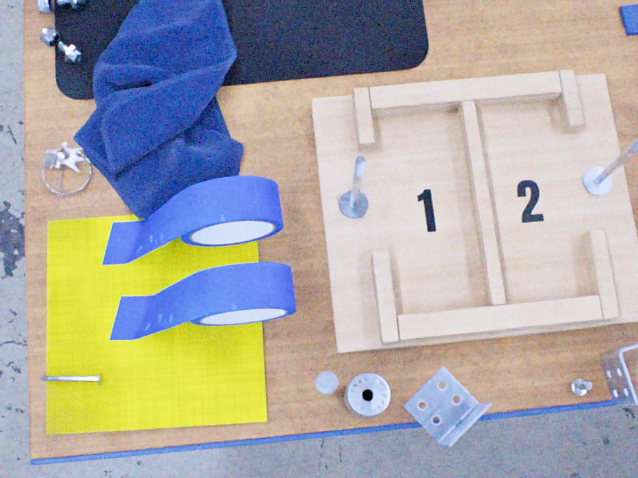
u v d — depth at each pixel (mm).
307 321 592
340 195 602
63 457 572
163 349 584
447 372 582
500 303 566
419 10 647
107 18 645
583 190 603
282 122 628
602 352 587
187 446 574
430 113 617
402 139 612
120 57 624
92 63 636
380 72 637
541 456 1440
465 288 586
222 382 579
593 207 600
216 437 574
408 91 602
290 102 631
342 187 603
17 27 1632
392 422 577
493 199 601
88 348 585
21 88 1601
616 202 601
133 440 573
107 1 649
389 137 612
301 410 578
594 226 597
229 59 619
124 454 573
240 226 597
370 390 557
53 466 1435
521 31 646
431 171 606
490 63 639
